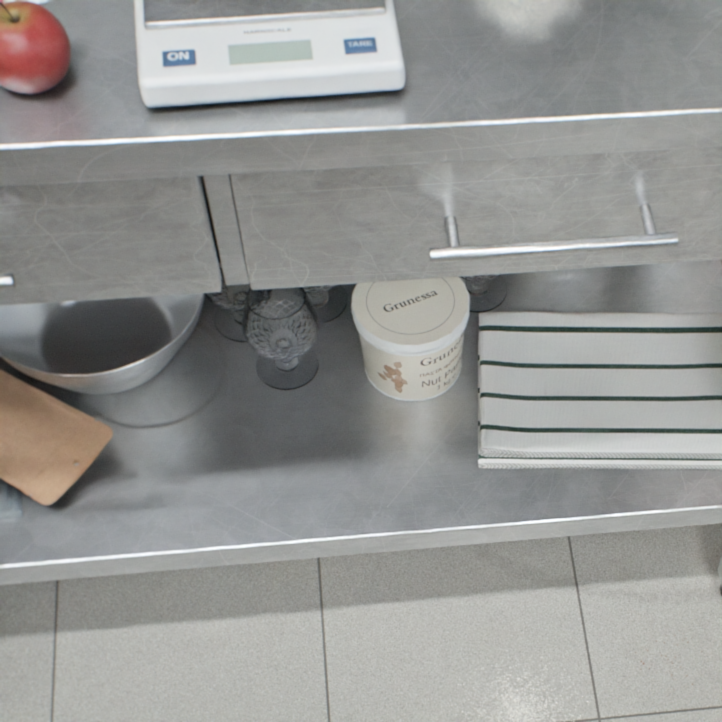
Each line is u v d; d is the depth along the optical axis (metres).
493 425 1.727
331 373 1.773
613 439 1.730
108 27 1.127
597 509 1.691
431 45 1.135
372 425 1.737
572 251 1.185
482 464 1.708
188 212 1.153
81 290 1.215
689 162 1.176
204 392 1.749
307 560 1.923
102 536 1.640
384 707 1.820
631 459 1.724
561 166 1.161
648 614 1.907
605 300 1.854
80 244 1.169
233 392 1.752
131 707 1.804
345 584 1.908
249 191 1.142
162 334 1.784
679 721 1.830
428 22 1.148
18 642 1.842
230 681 1.828
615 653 1.875
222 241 1.211
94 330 1.786
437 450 1.723
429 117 1.095
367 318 1.667
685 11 1.170
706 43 1.152
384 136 1.094
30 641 1.844
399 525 1.667
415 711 1.820
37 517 1.649
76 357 1.764
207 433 1.719
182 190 1.132
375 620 1.882
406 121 1.092
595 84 1.122
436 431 1.737
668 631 1.895
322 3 1.097
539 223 1.215
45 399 1.679
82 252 1.177
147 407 1.734
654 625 1.899
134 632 1.857
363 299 1.681
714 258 1.282
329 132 1.084
